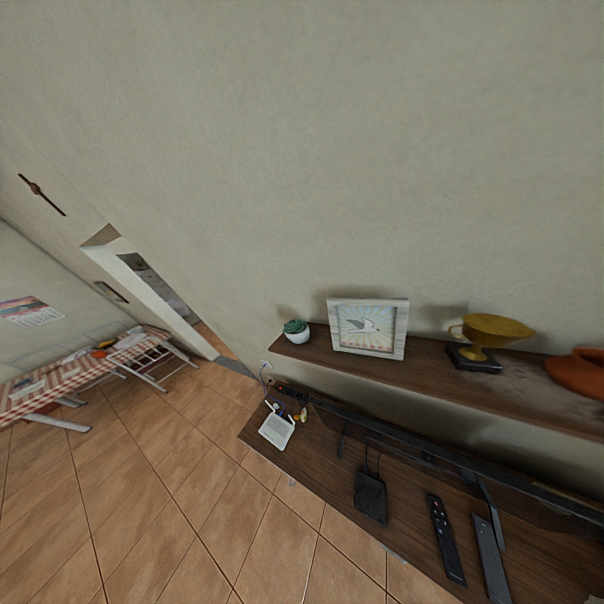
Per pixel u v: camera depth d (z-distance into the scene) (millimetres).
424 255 290
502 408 244
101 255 1282
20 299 1741
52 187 719
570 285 237
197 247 564
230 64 231
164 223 551
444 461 414
